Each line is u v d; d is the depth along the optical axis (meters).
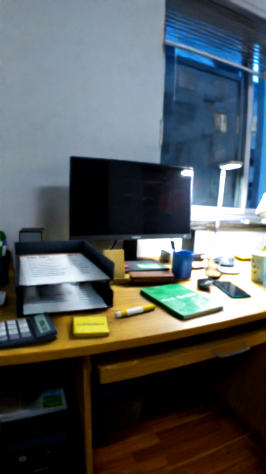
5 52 0.943
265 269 0.988
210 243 1.509
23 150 1.053
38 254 0.937
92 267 0.800
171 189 1.165
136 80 1.171
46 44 0.994
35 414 0.664
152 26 1.142
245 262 1.314
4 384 0.751
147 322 0.655
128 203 1.096
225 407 1.275
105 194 1.055
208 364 1.431
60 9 0.981
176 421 1.185
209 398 1.346
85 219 1.035
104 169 1.042
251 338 0.764
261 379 1.082
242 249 1.616
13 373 0.808
